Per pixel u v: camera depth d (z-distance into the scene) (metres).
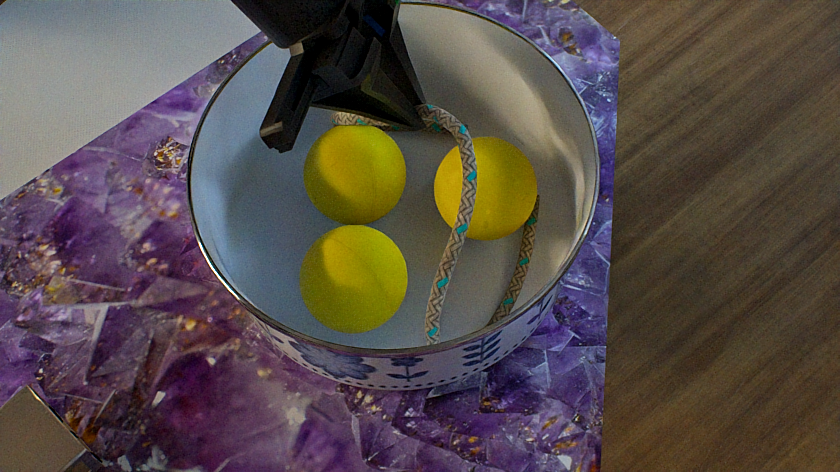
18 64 0.767
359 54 0.540
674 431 0.608
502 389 0.626
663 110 0.715
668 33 0.746
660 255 0.663
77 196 0.704
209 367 0.641
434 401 0.624
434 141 0.710
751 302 0.644
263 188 0.696
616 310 0.646
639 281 0.655
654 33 0.747
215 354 0.645
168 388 0.635
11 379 0.643
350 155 0.631
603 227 0.674
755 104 0.713
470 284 0.657
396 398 0.626
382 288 0.599
